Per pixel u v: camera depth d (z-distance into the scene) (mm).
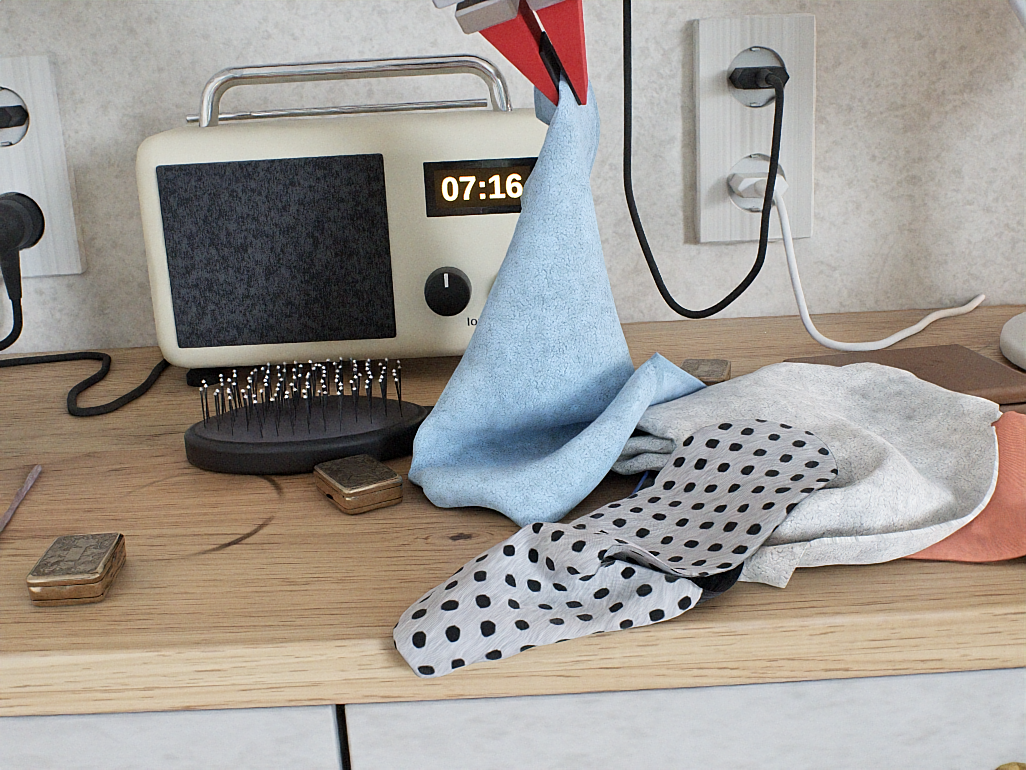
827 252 826
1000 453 481
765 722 419
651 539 452
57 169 788
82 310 830
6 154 784
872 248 826
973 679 415
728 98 782
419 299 693
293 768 421
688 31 783
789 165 795
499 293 526
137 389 702
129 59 782
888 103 798
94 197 807
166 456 596
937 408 520
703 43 771
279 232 678
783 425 486
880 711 418
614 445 500
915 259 829
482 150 669
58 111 779
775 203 734
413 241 683
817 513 427
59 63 782
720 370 655
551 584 414
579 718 417
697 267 828
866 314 817
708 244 824
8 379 759
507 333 525
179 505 529
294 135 671
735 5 778
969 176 813
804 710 418
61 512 527
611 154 805
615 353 534
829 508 427
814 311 838
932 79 793
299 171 669
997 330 762
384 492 513
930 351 646
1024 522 444
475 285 691
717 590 412
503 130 669
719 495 460
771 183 712
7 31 775
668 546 445
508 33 497
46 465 590
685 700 415
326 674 401
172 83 787
